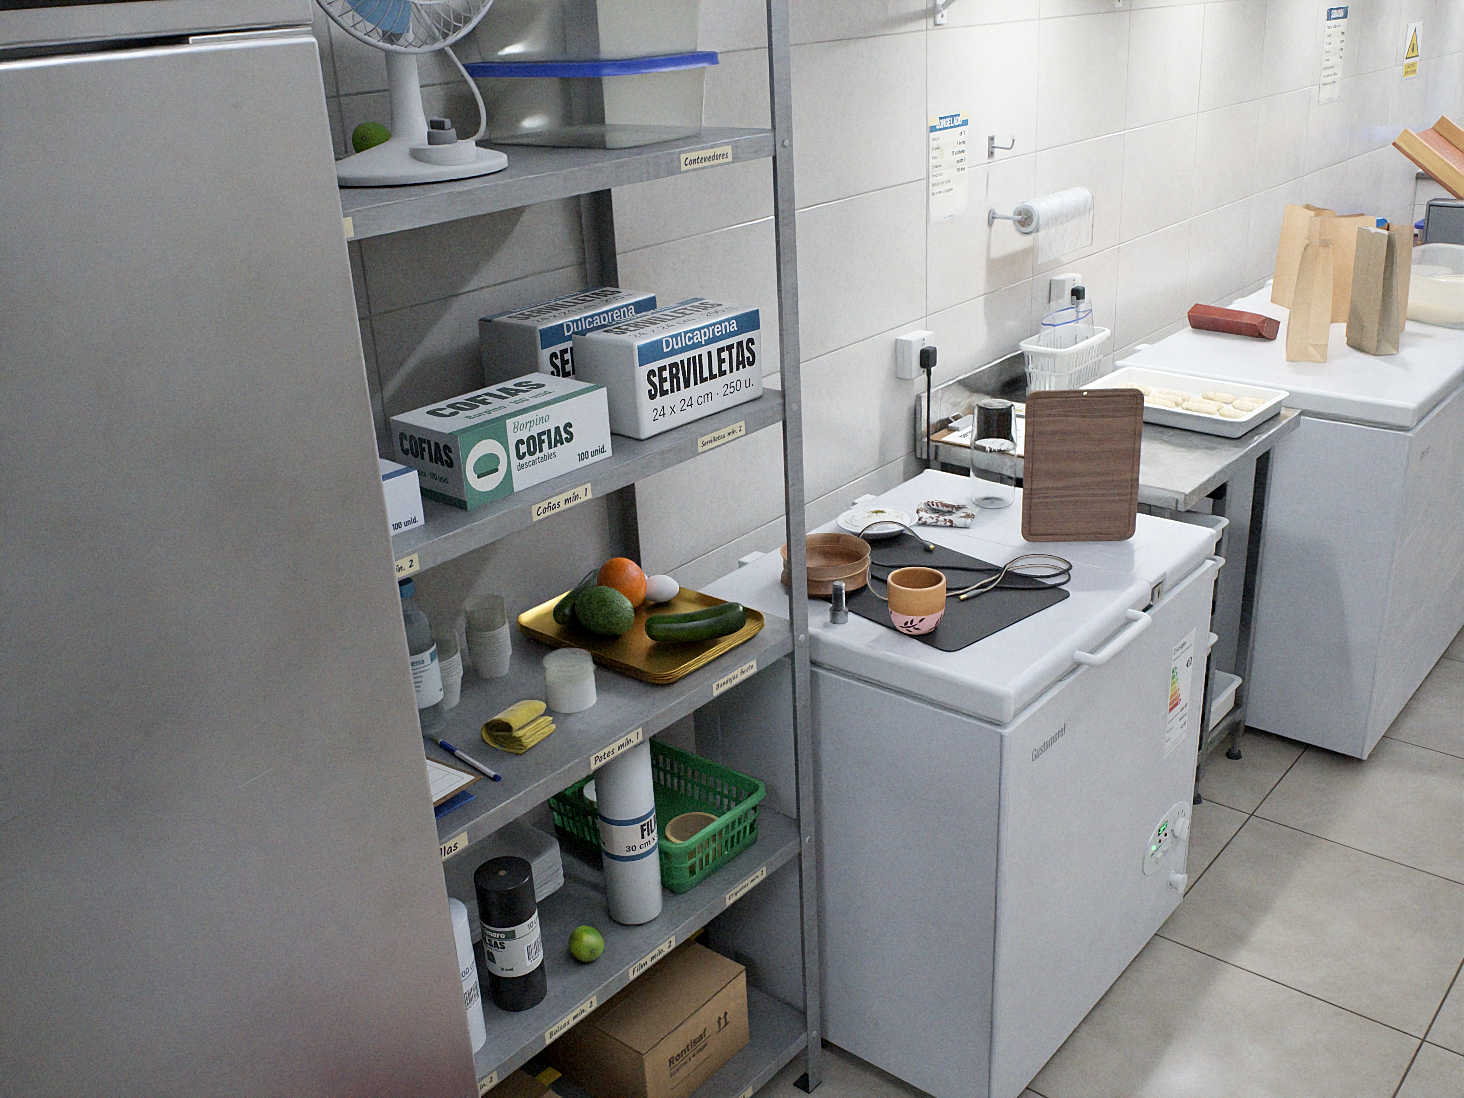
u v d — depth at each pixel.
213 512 0.879
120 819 0.873
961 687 1.997
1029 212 2.938
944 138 2.780
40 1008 0.856
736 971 2.256
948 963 2.201
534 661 2.006
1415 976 2.578
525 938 1.804
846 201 2.576
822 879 2.333
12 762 0.810
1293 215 3.681
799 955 2.440
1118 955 2.552
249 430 0.886
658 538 2.371
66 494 0.802
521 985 1.826
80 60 0.755
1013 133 2.986
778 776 2.321
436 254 1.887
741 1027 2.295
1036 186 3.111
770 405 1.894
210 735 0.911
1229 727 3.212
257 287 0.868
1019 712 2.017
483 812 1.643
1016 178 3.036
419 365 1.906
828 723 2.202
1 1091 0.847
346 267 0.915
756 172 2.363
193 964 0.938
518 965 1.812
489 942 1.805
